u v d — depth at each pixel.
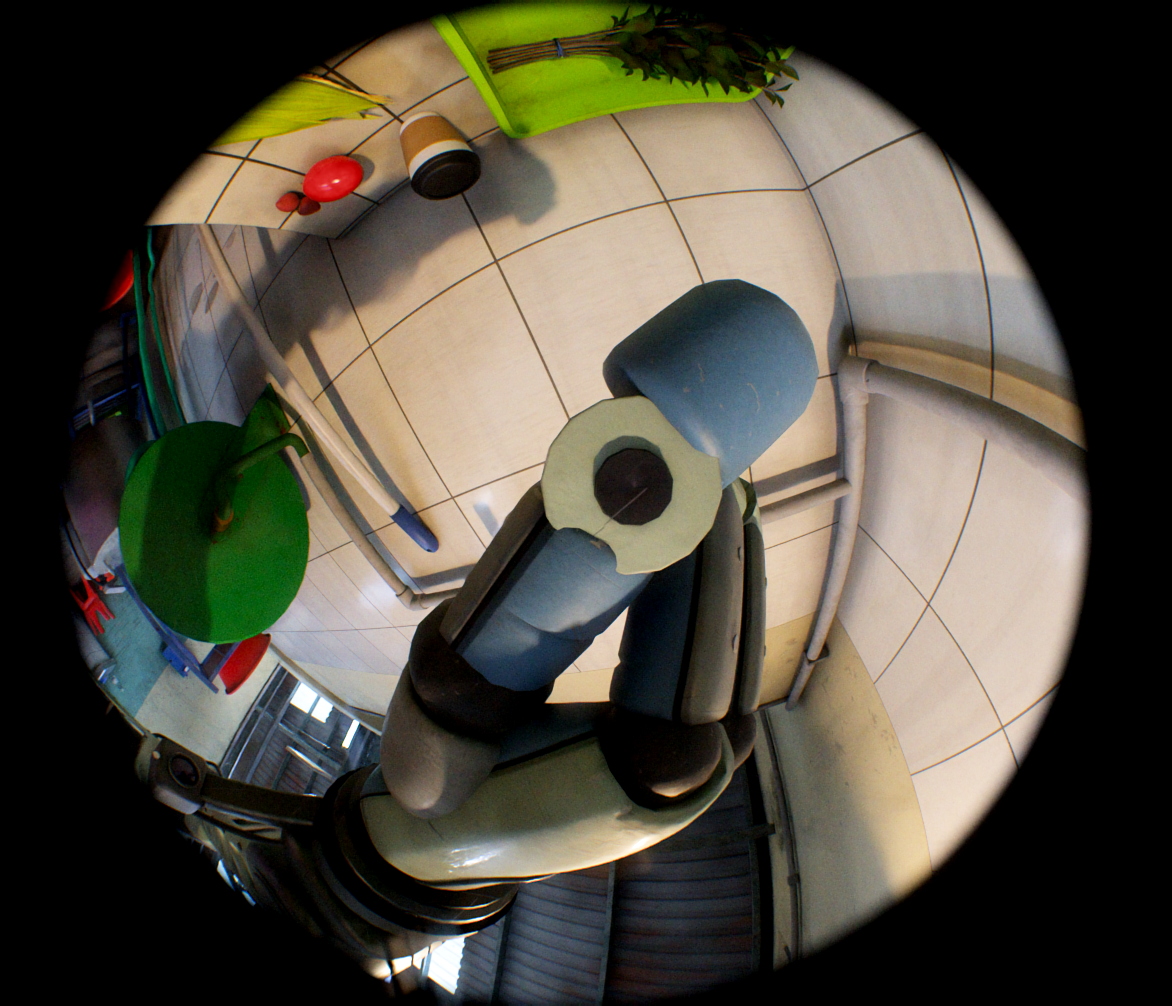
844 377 0.236
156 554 0.125
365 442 0.376
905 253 0.090
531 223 0.226
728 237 0.212
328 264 0.233
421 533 0.423
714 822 1.291
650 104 0.108
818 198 0.140
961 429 0.116
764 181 0.158
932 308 0.097
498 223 0.225
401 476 0.402
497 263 0.252
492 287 0.267
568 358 0.307
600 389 0.323
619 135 0.153
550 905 1.023
